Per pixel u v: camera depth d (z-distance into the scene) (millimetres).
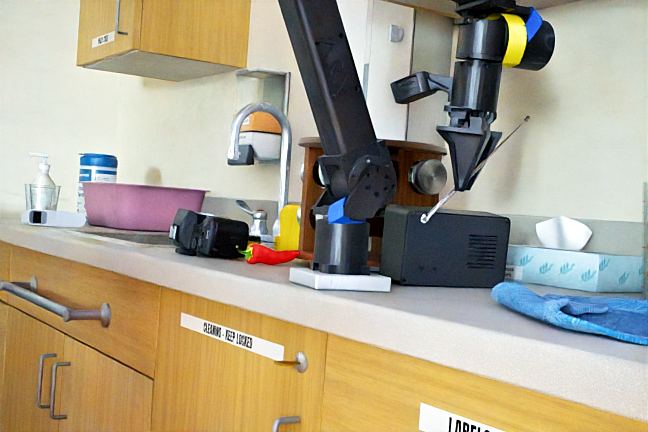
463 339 715
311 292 916
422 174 1277
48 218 2094
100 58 2436
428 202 1319
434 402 801
